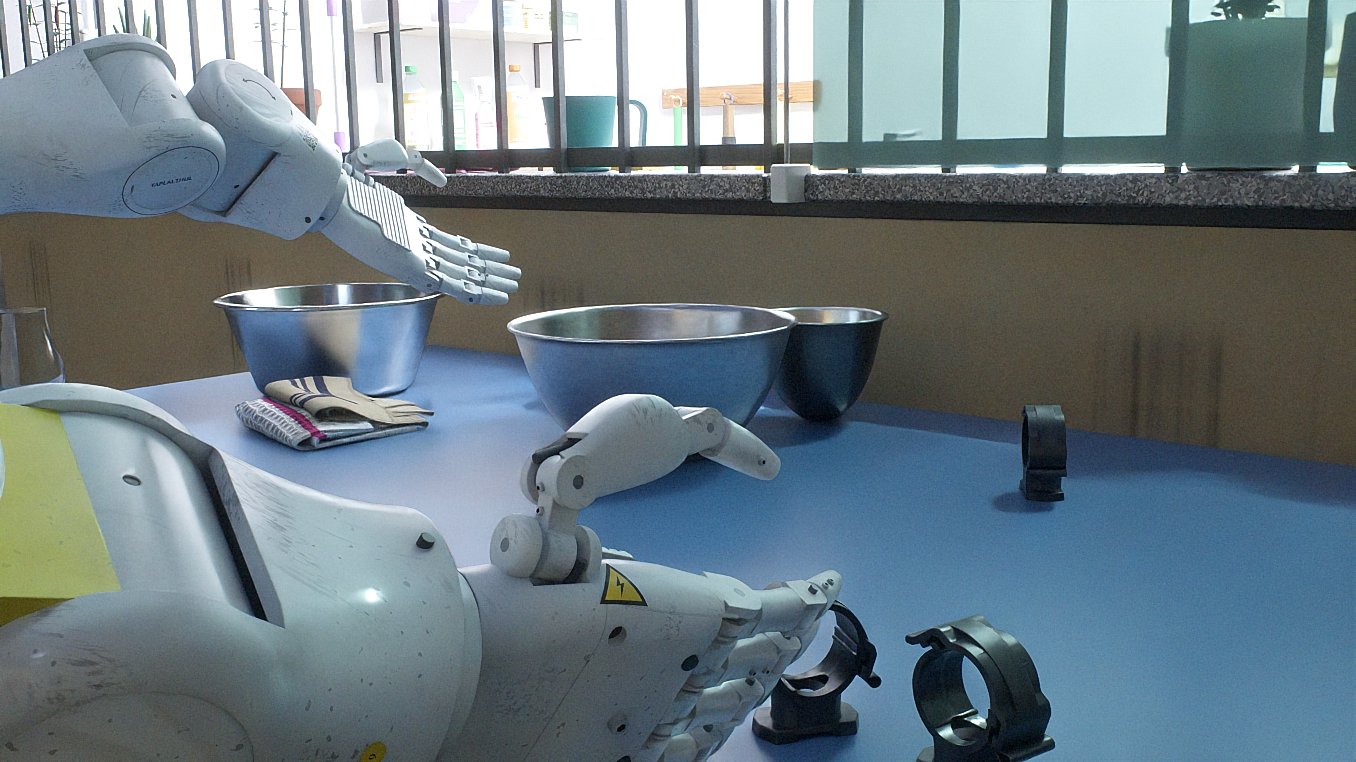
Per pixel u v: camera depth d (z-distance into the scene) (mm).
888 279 1440
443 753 334
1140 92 1160
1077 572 773
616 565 371
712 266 1606
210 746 263
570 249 1770
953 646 505
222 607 263
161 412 316
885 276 1442
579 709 368
